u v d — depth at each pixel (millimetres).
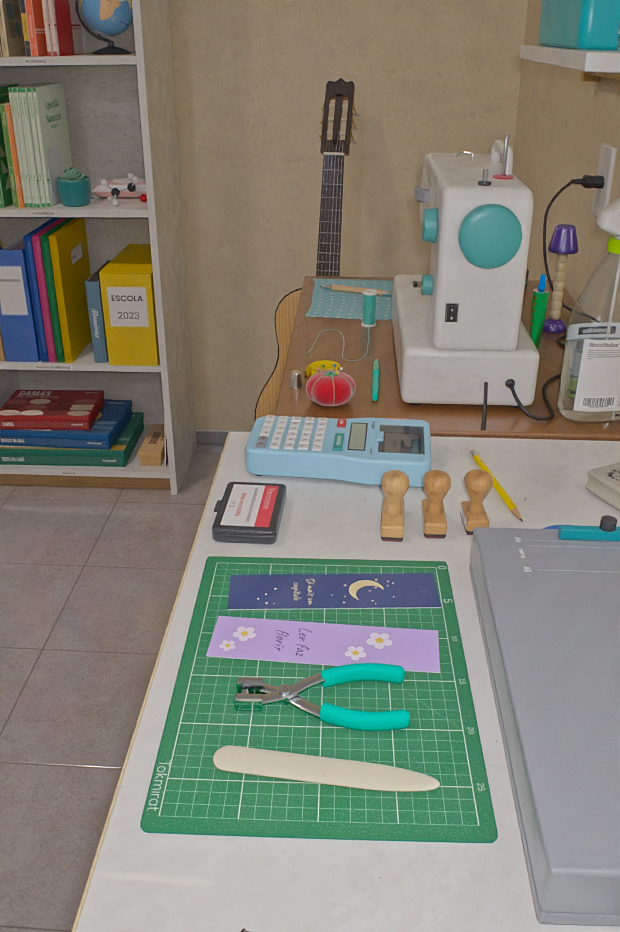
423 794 534
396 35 2108
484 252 952
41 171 2018
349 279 1619
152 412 2614
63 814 1415
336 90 2091
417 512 850
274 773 544
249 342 2511
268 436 926
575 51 873
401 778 541
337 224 2126
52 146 2057
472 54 2118
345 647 660
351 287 1533
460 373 1047
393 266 2383
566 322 1394
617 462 947
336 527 824
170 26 2125
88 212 2033
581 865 432
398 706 604
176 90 2196
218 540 797
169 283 2205
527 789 487
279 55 2144
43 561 2089
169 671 640
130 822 517
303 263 2392
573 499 873
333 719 582
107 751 1541
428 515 812
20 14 1959
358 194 2296
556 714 529
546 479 912
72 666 1747
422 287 1046
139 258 2219
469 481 796
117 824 516
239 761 553
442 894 474
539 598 637
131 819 519
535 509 855
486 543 705
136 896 472
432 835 506
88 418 2340
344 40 2120
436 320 1021
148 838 507
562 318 1413
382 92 2172
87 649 1795
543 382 1159
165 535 2198
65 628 1857
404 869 488
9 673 1726
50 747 1548
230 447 979
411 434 941
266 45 2135
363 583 736
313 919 460
